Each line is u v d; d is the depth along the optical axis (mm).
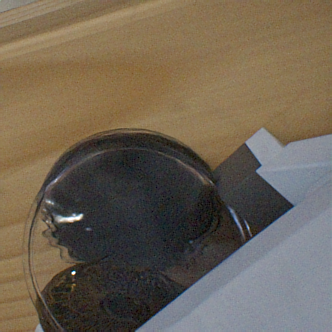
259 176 73
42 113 98
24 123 100
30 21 114
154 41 89
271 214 74
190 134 97
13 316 128
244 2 84
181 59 90
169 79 92
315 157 59
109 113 97
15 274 121
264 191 73
